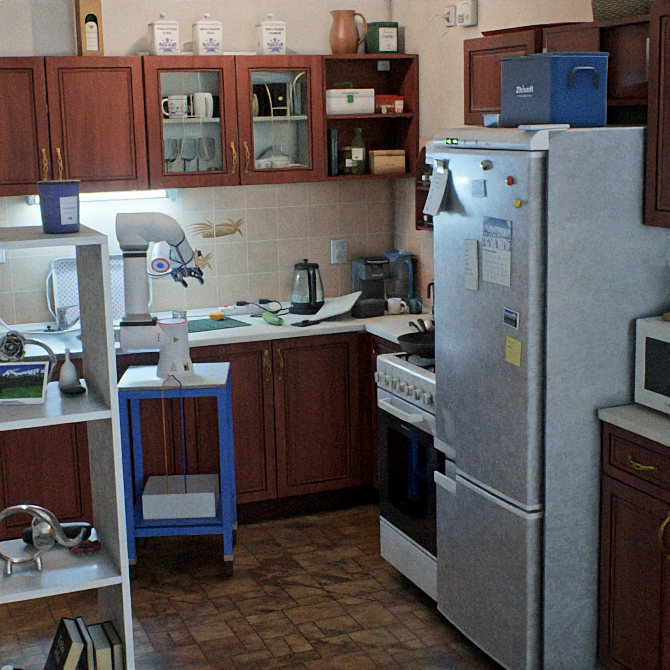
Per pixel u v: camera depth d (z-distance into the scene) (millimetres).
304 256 5626
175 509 4581
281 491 5162
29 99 4751
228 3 5296
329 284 5697
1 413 2474
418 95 5401
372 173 5481
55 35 5043
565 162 3253
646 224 3348
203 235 5424
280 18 5396
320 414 5177
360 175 5375
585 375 3395
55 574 2566
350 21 5322
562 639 3521
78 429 4781
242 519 5160
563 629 3516
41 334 5112
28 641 4047
